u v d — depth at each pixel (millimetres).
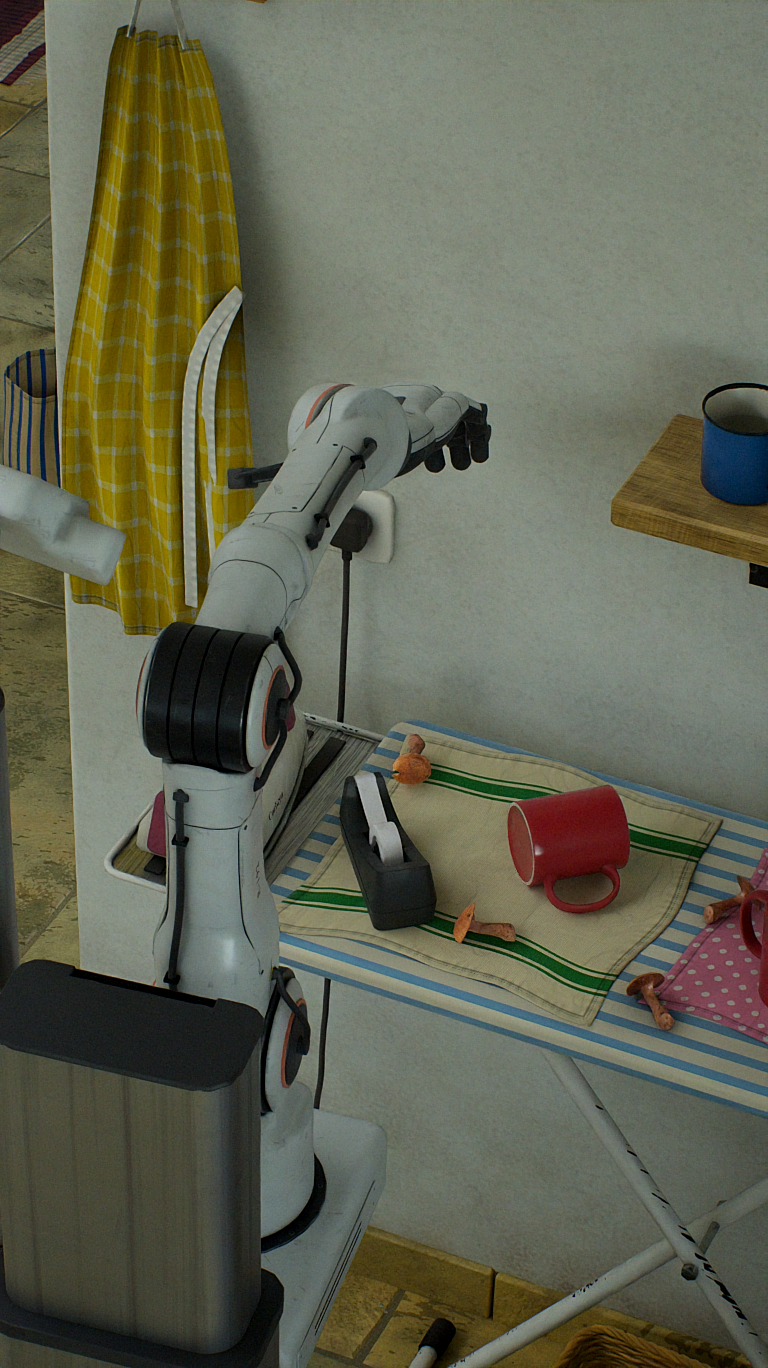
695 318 3238
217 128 3314
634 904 3329
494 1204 4002
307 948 3277
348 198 3335
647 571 3420
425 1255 4080
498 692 3586
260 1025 2576
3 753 2603
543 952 3271
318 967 3276
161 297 3436
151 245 3416
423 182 3287
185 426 3505
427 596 3558
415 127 3257
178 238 3406
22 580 5296
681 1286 3942
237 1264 2649
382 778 3375
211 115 3307
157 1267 2646
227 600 2660
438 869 3366
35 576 5305
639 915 3316
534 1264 4027
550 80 3166
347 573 3553
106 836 3950
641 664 3486
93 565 2512
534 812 3309
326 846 3393
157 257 3407
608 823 3315
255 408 3523
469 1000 3222
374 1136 3029
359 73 3252
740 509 3168
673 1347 3984
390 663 3628
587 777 3485
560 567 3464
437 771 3490
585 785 3475
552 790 3468
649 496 3183
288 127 3320
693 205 3172
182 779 2637
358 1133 3030
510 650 3549
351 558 3543
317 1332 2906
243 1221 2634
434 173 3276
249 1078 2568
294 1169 2901
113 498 3602
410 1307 4108
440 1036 3892
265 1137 2868
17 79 6637
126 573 3649
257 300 3448
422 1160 4014
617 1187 3900
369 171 3307
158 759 3849
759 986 3221
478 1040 3869
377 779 3373
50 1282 2694
